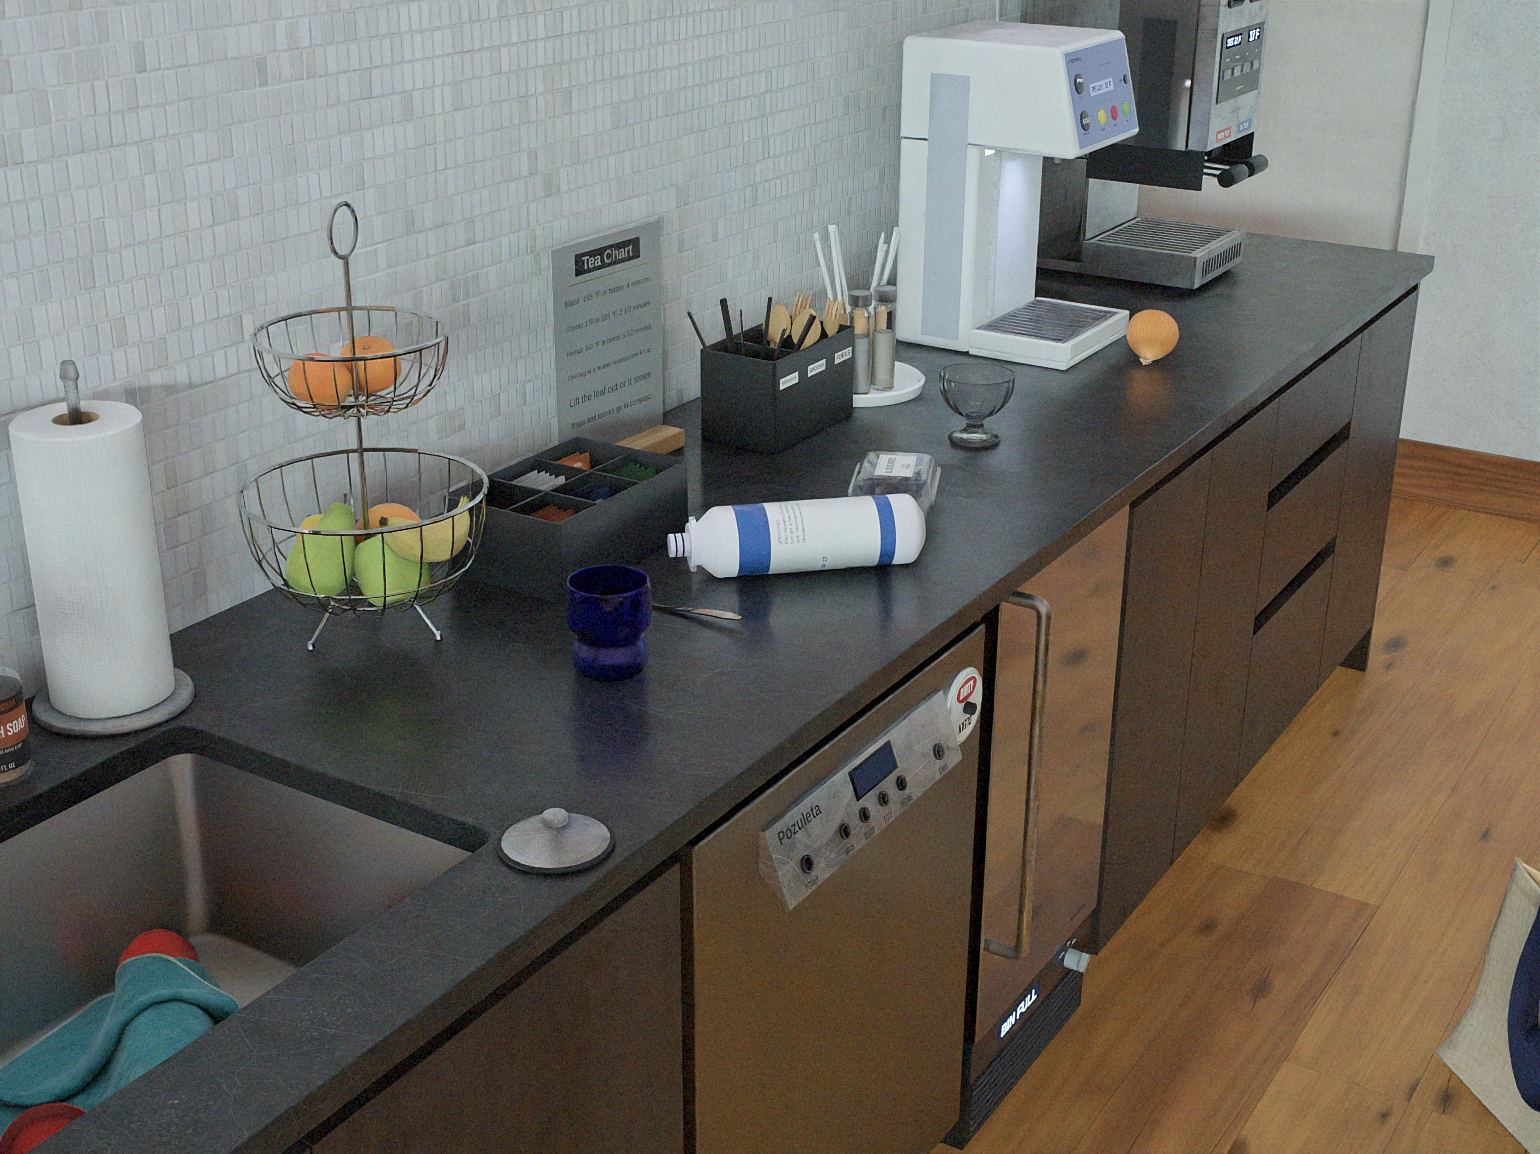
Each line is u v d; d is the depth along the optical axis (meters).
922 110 2.928
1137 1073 2.759
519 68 2.323
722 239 2.782
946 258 2.987
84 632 1.793
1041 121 2.832
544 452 2.297
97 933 1.811
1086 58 2.856
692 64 2.627
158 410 1.959
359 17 2.082
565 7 2.373
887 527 2.174
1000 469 2.530
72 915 1.781
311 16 2.023
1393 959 3.028
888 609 2.106
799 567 2.175
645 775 1.756
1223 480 2.890
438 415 2.330
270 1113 1.313
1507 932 2.699
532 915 1.541
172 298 1.944
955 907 2.332
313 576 1.938
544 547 2.098
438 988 1.448
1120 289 3.410
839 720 1.912
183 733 1.843
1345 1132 2.643
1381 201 4.844
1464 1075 2.745
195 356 1.985
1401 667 4.016
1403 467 4.920
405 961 1.481
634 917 1.694
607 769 1.766
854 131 3.040
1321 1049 2.814
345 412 1.926
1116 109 2.932
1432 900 3.187
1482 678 3.970
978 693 2.238
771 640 2.030
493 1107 1.567
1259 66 3.407
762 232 2.870
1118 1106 2.691
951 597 2.138
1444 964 3.017
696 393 2.809
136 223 1.886
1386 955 3.038
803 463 2.547
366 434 2.229
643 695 1.908
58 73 1.775
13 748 1.720
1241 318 3.235
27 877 1.730
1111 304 3.314
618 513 2.170
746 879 1.858
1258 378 2.916
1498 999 2.728
